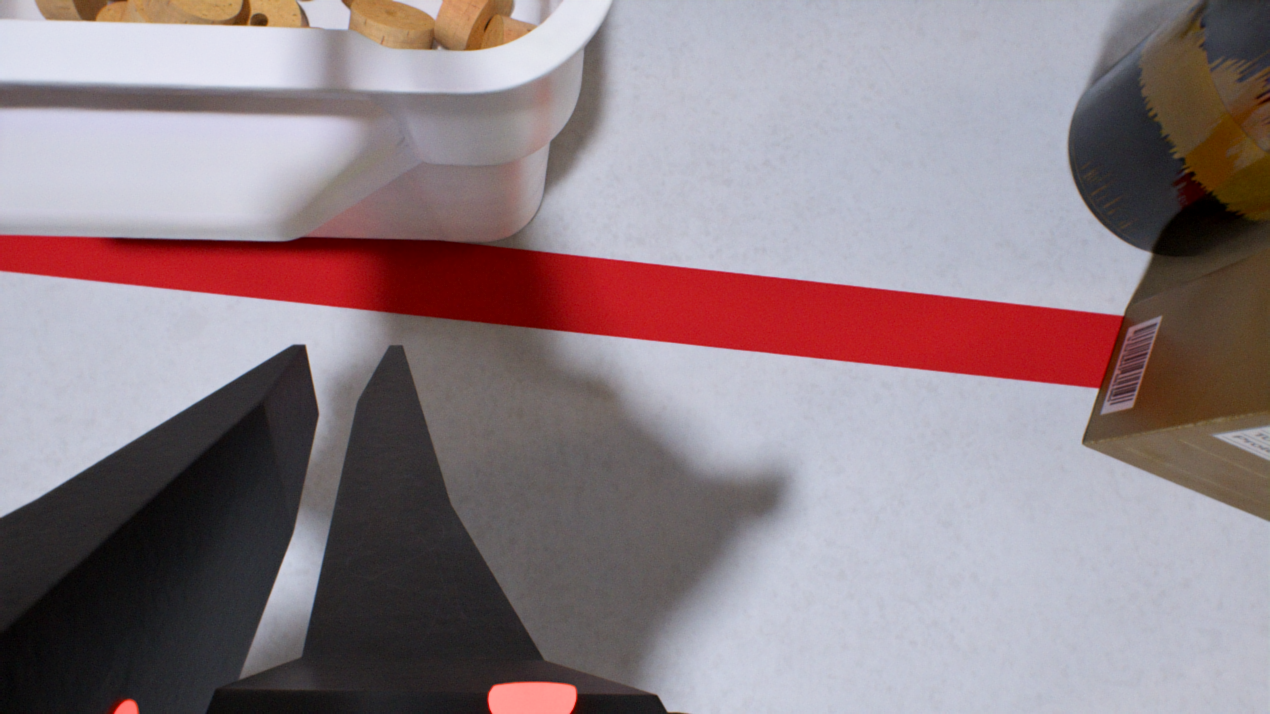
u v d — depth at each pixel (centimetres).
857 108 38.6
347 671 6.2
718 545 36.1
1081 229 38.4
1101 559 36.7
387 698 5.2
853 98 38.7
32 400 35.6
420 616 7.7
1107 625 36.3
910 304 37.6
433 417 36.2
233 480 10.6
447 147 23.3
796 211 37.9
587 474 36.2
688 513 36.2
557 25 18.9
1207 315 32.0
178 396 35.9
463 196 29.7
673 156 38.0
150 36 18.5
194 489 9.9
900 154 38.5
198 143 22.3
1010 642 36.1
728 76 38.6
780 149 38.3
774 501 36.4
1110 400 36.2
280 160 22.6
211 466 10.1
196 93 21.6
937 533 36.5
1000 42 39.3
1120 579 36.6
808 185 38.1
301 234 24.5
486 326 36.8
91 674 8.6
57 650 8.1
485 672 6.3
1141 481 37.1
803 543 36.2
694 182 37.9
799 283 37.5
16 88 21.4
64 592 8.1
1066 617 36.3
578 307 37.0
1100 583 36.5
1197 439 31.2
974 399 37.3
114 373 35.9
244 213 23.3
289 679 5.7
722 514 36.2
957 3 39.5
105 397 35.8
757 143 38.3
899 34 39.2
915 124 38.7
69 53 18.4
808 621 35.8
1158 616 36.5
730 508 36.3
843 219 38.0
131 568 9.0
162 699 9.7
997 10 39.5
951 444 37.0
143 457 9.9
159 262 36.5
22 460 35.3
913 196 38.3
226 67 18.5
